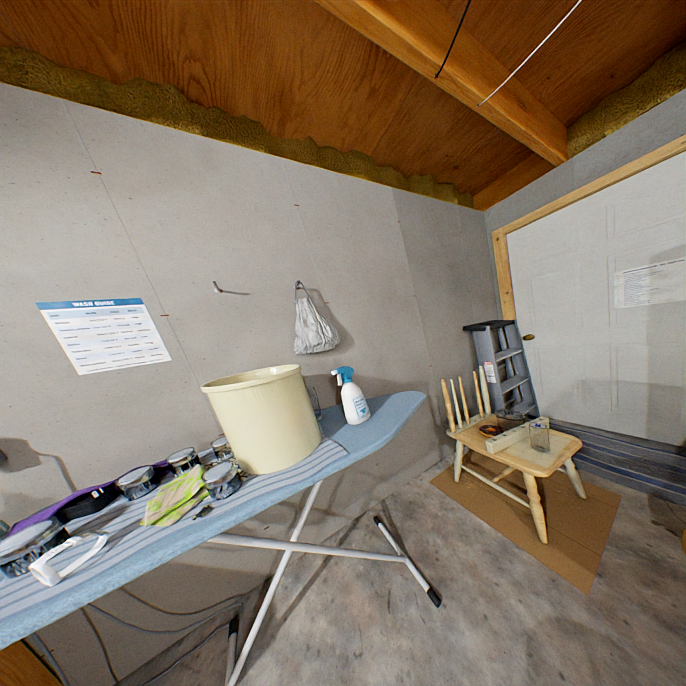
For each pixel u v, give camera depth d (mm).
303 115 786
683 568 624
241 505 364
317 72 668
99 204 542
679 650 488
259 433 423
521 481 1032
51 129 499
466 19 607
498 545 771
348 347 936
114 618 527
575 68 788
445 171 1215
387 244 1025
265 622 668
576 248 1139
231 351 706
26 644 510
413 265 1120
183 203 627
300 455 467
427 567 741
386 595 683
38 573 281
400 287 1079
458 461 1051
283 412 444
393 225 1039
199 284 655
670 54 771
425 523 905
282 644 612
